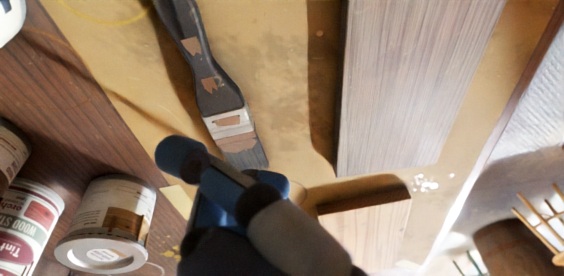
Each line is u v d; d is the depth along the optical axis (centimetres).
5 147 24.4
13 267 26.6
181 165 11.5
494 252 233.0
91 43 21.3
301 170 33.6
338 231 41.1
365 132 27.6
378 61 22.3
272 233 8.8
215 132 26.3
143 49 21.9
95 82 23.5
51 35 20.6
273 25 21.5
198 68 21.8
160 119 26.7
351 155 29.8
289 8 20.7
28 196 30.0
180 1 18.5
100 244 27.1
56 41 21.0
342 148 28.9
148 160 30.3
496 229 239.2
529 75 26.9
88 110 25.3
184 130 27.8
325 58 23.8
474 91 27.6
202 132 28.2
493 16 20.6
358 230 41.4
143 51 22.0
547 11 22.6
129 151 29.2
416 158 31.1
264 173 14.6
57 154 28.6
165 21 19.2
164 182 33.0
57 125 26.2
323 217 38.0
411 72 23.3
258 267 8.3
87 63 22.3
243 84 24.8
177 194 34.7
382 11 19.6
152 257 45.6
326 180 35.4
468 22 20.7
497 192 211.0
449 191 39.7
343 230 41.0
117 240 26.4
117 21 20.3
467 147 33.4
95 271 30.2
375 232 42.3
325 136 30.1
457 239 262.3
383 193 38.1
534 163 189.6
